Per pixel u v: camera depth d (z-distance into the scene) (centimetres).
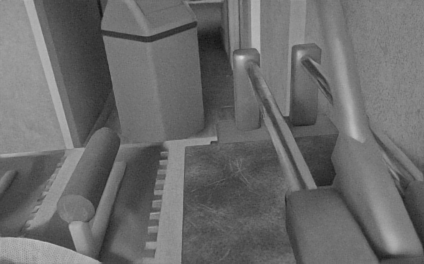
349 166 21.0
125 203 40.4
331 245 16.5
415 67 42.6
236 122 46.8
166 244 34.8
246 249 29.0
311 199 19.3
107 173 35.3
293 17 95.3
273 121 28.9
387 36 48.4
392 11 46.7
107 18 183.6
